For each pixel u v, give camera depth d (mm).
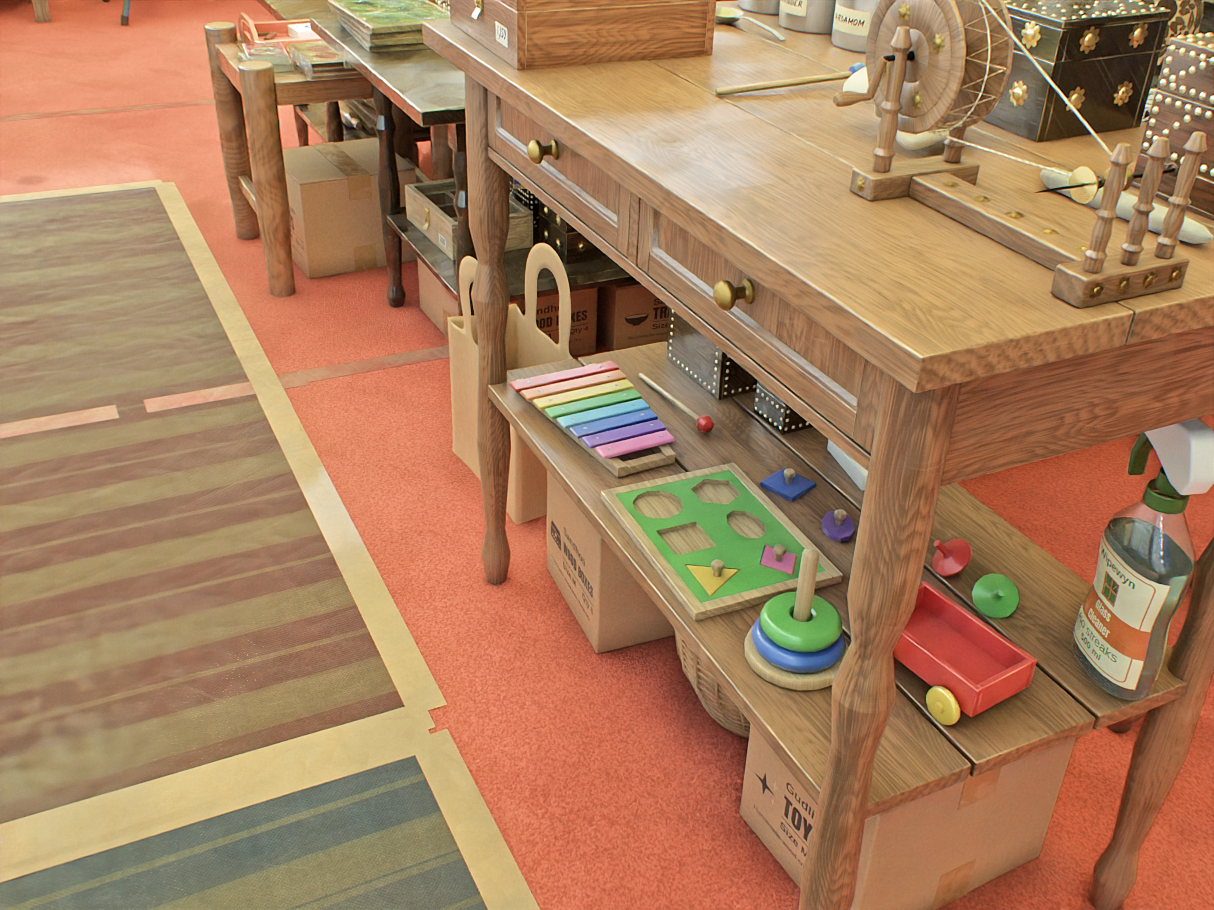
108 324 2355
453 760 1418
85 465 1928
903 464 777
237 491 1880
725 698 1403
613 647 1591
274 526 1804
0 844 1295
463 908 1246
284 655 1563
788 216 864
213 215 2867
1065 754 1244
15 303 2419
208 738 1435
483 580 1713
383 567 1730
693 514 1286
